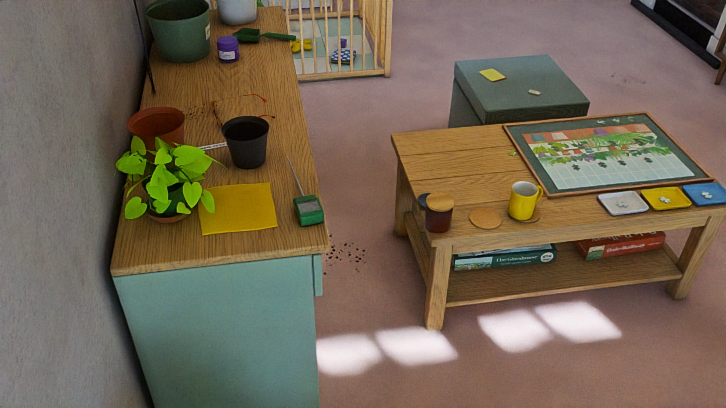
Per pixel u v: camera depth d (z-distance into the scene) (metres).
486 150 2.300
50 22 1.123
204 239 1.329
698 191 2.114
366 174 2.945
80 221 1.174
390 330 2.233
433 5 4.502
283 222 1.372
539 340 2.203
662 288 2.396
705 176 2.173
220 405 1.586
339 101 3.461
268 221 1.370
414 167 2.217
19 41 0.967
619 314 2.296
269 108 1.741
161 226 1.360
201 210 1.398
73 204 1.143
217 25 2.161
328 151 3.089
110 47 1.561
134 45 1.871
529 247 2.286
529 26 4.230
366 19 4.142
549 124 2.427
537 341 2.199
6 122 0.886
